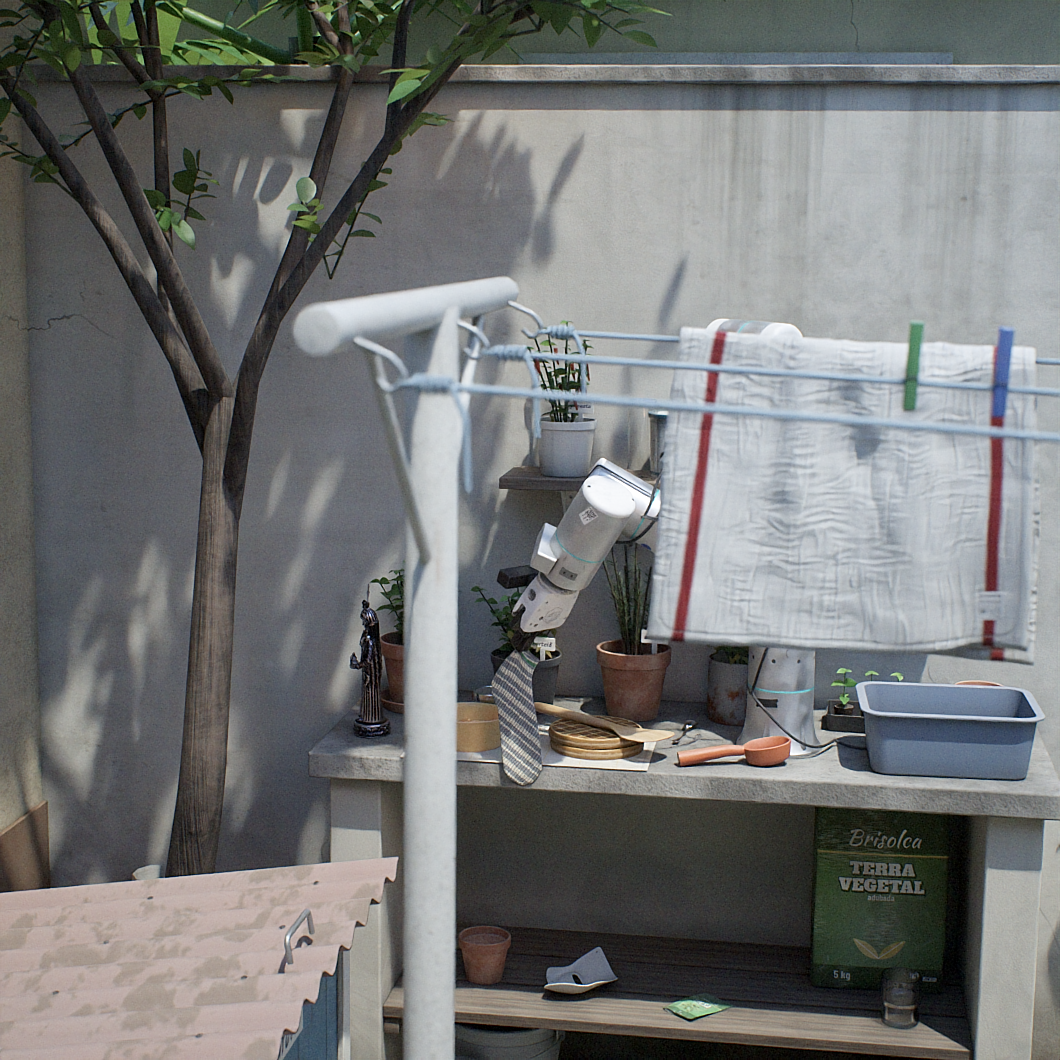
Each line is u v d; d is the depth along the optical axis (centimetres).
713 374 190.8
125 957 292.3
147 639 400.0
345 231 379.3
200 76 376.7
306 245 355.4
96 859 410.1
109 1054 252.1
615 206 370.3
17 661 393.8
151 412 391.7
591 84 367.2
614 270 372.4
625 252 371.5
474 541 385.6
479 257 376.0
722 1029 346.2
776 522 191.9
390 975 361.1
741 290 369.2
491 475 382.9
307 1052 297.1
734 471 192.4
